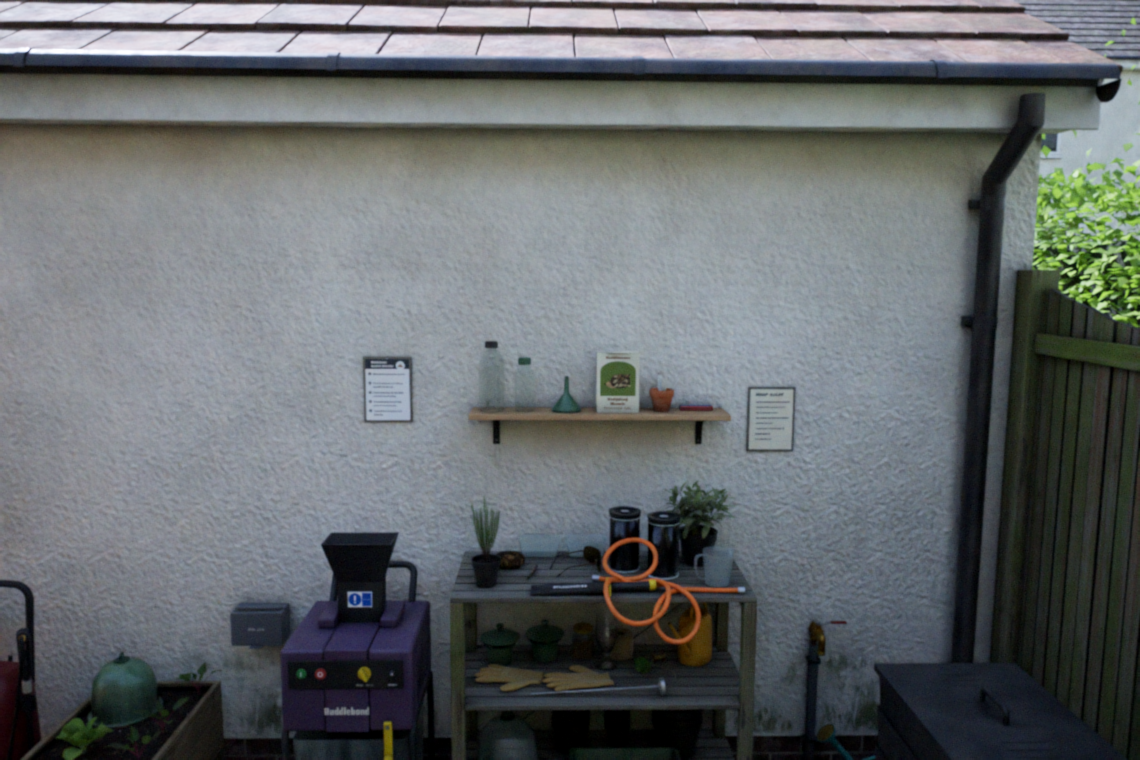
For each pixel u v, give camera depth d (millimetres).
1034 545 2931
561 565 2870
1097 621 2589
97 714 2859
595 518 3045
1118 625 2496
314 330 2942
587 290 2943
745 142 2891
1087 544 2637
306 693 2512
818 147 2898
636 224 2918
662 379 2987
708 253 2935
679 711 3017
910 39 2888
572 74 2651
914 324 2980
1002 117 2702
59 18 2873
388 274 2923
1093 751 1869
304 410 2976
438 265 2922
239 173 2871
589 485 3029
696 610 2570
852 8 3183
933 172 2916
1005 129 2818
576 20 2962
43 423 2963
